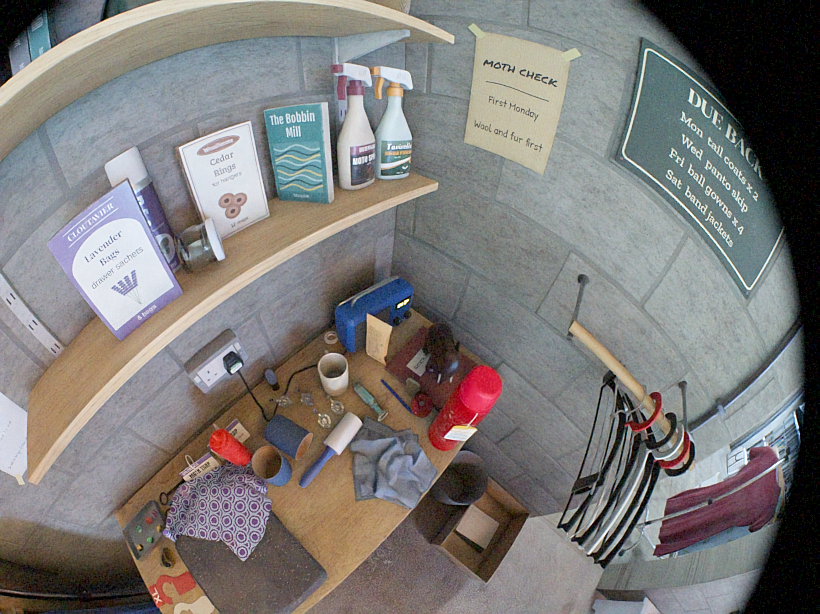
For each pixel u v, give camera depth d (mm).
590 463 654
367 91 394
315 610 1073
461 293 784
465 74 308
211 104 245
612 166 224
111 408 428
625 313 370
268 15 111
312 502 605
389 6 144
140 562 481
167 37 80
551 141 295
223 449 519
